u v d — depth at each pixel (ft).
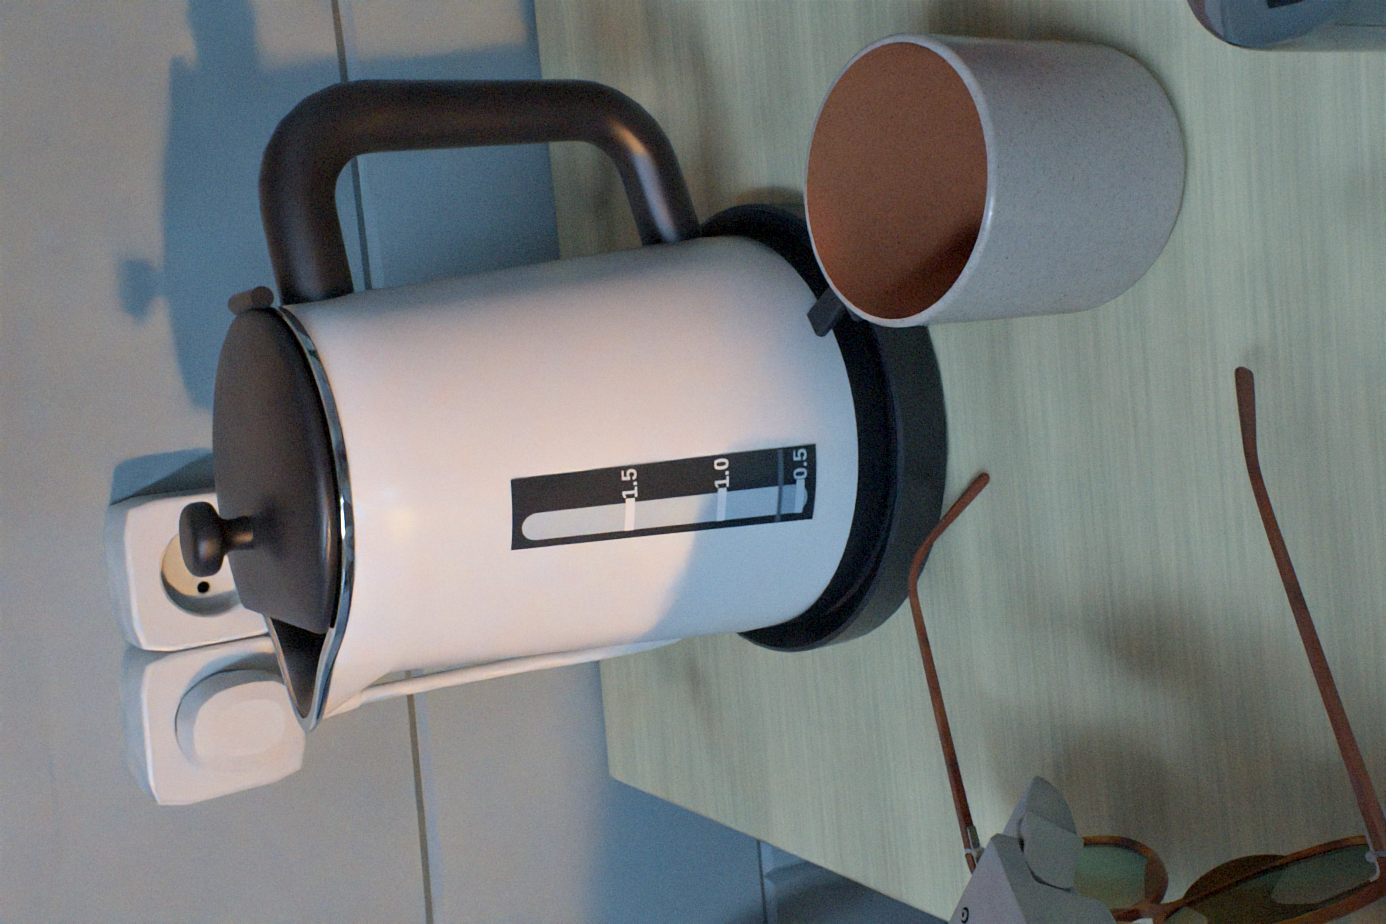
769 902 2.645
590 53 2.213
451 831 2.290
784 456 1.527
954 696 1.644
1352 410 1.189
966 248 1.464
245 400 1.422
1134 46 1.335
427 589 1.384
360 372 1.359
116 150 2.023
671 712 2.218
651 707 2.272
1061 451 1.461
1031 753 1.548
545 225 2.387
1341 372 1.194
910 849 1.745
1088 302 1.327
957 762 1.494
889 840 1.779
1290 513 1.247
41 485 1.968
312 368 1.344
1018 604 1.538
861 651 1.784
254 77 2.127
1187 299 1.312
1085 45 1.298
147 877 2.042
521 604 1.452
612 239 2.218
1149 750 1.409
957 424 1.588
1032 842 1.054
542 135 1.628
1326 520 1.220
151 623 1.901
